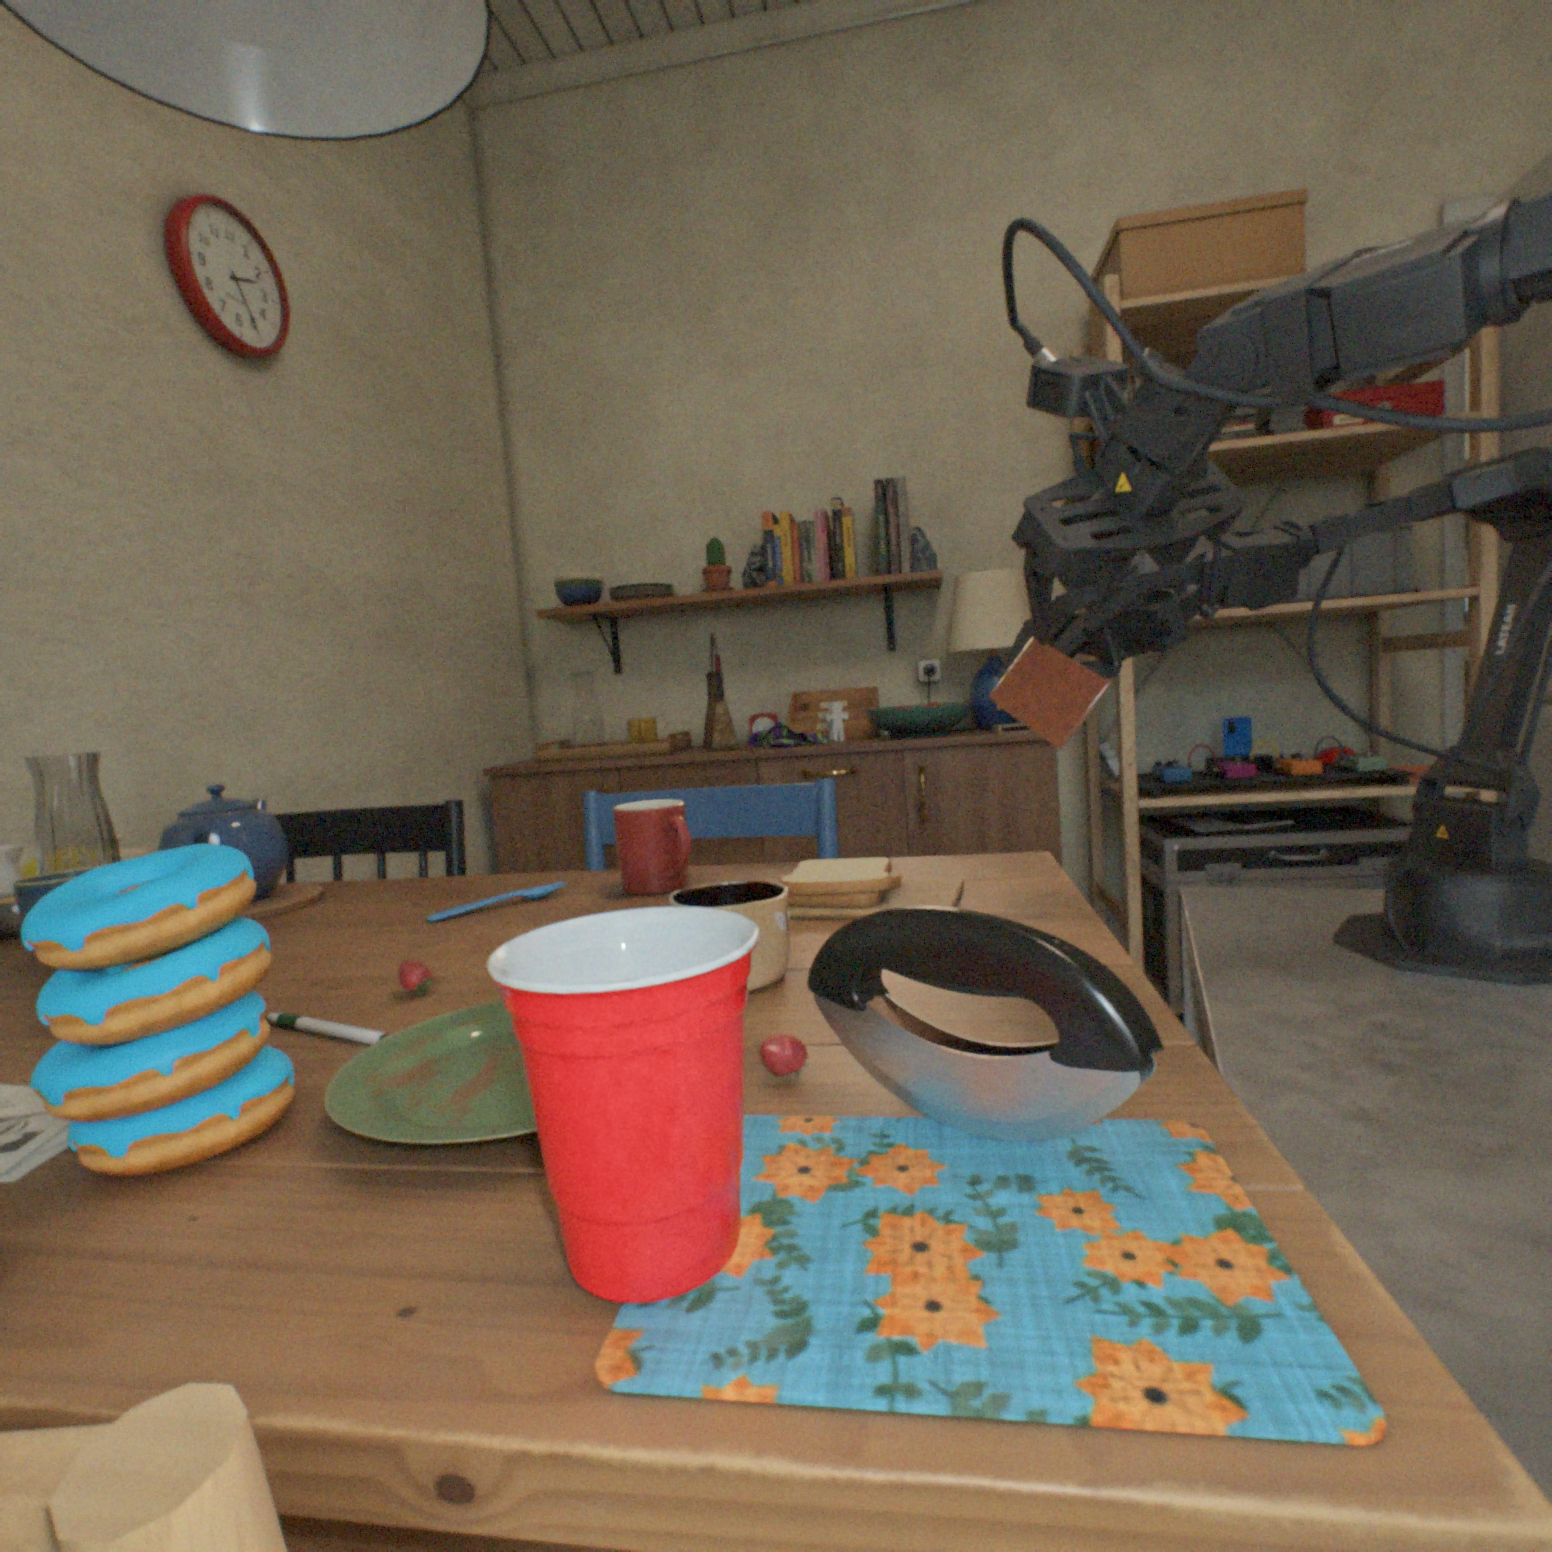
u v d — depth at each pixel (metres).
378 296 2.160
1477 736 0.810
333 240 2.000
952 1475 0.229
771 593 2.468
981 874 0.935
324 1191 0.393
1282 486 2.420
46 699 1.283
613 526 2.761
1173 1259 0.301
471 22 0.726
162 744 1.473
